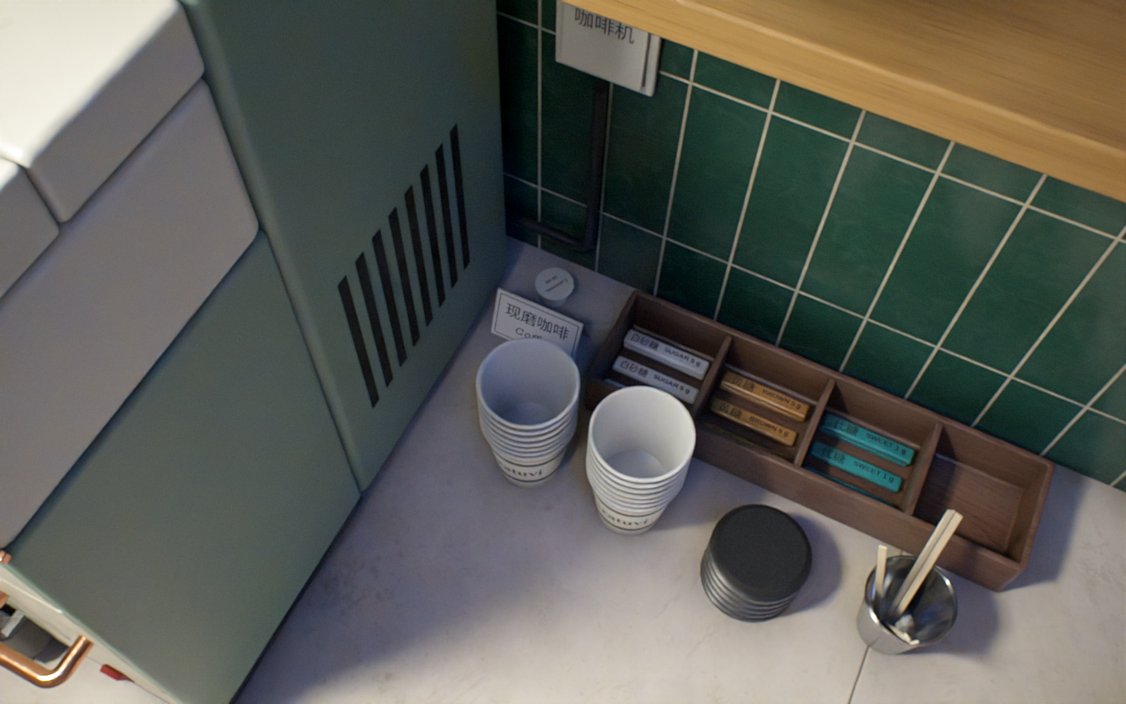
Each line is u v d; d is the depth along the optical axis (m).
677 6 0.520
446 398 1.024
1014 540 0.935
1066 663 0.903
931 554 0.857
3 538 0.506
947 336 0.926
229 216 0.573
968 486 0.978
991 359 0.923
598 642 0.907
